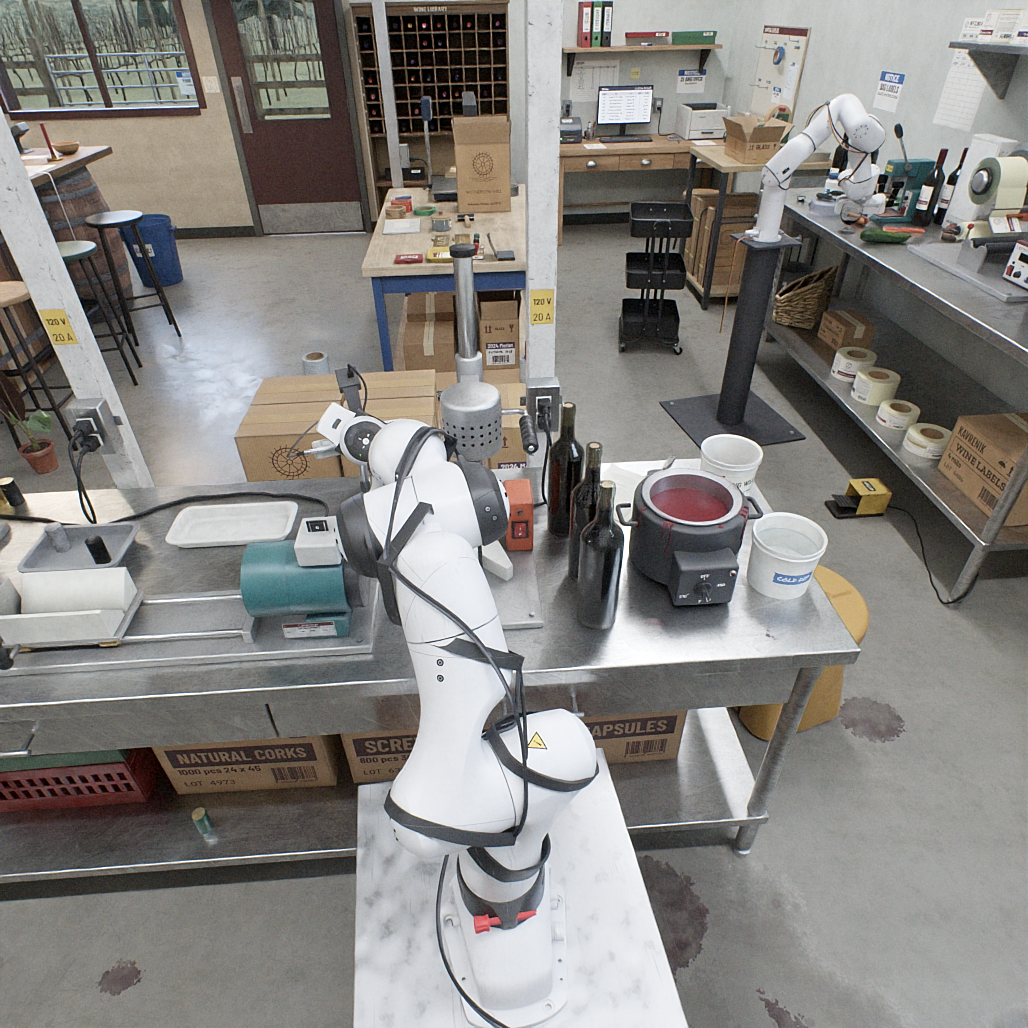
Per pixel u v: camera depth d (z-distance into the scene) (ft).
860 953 4.973
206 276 17.891
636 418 11.403
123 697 3.711
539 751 2.546
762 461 10.277
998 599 7.851
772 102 16.325
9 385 9.530
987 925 5.107
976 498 7.657
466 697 2.424
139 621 4.087
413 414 6.392
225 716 3.950
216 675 3.820
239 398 12.244
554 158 4.161
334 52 18.243
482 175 11.055
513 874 2.734
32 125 18.796
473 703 2.428
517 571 4.397
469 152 10.843
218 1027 4.679
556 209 4.339
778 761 4.701
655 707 4.181
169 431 11.327
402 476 2.658
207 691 3.732
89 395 4.877
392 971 3.079
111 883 5.466
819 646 3.913
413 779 2.451
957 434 7.903
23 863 4.953
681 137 19.304
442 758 2.425
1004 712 6.616
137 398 12.315
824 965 4.915
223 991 4.851
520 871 2.745
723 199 13.915
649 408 11.675
